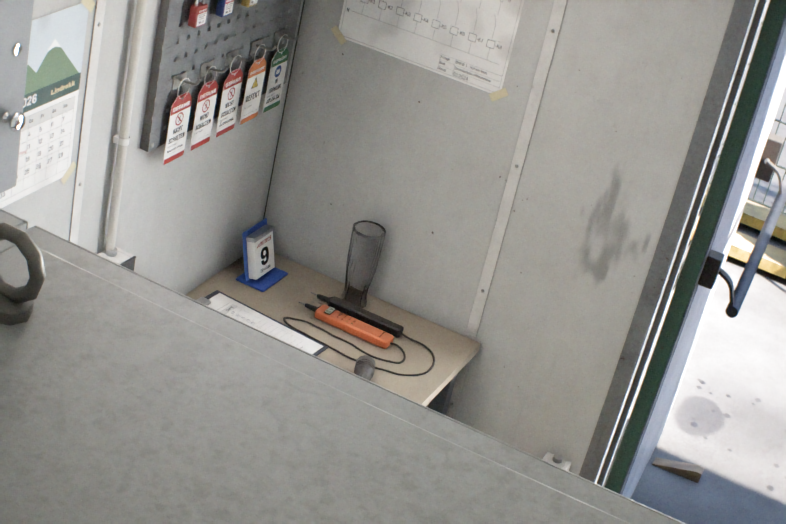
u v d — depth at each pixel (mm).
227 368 635
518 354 3321
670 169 2975
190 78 2841
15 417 571
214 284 3330
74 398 591
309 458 589
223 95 2971
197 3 2698
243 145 3241
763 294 5591
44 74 2398
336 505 566
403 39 3149
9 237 614
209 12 2802
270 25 3071
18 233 613
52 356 614
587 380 3262
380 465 595
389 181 3306
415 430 623
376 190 3331
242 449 585
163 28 2674
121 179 2739
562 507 594
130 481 552
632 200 3043
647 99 2940
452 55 3109
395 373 3149
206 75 2898
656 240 3052
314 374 652
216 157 3140
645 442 3661
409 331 3325
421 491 585
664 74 2902
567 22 2957
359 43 3203
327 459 591
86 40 2480
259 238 3335
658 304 3121
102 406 590
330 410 623
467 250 3279
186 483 558
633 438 3414
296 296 3359
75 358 616
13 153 2253
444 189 3247
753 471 4456
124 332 642
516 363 3333
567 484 617
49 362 610
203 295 3277
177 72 2783
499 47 3050
